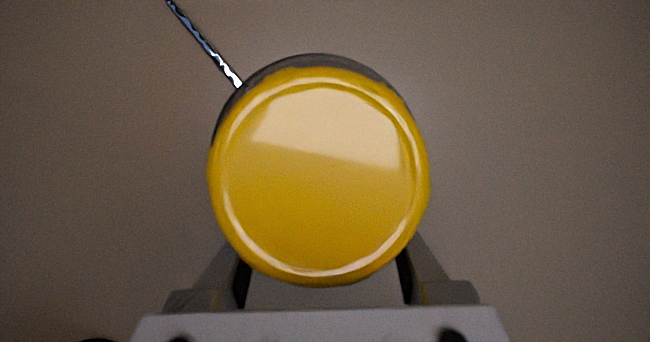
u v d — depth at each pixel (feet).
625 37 0.999
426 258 0.402
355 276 0.382
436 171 1.025
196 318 0.283
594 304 1.097
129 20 0.942
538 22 0.984
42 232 1.003
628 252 1.080
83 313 1.037
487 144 1.021
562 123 1.022
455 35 0.980
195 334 0.271
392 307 0.283
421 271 0.382
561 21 0.986
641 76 1.014
